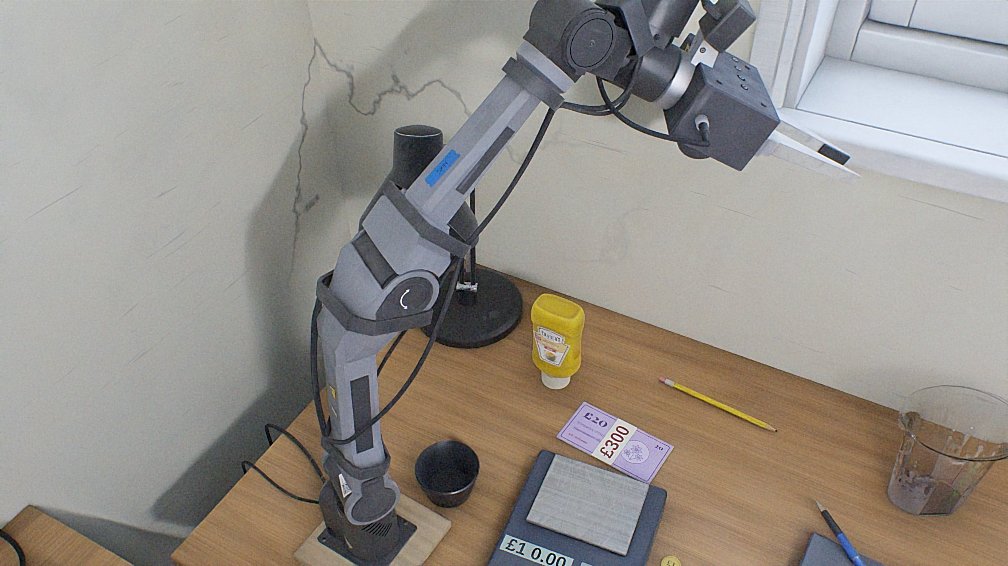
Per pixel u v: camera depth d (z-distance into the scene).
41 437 1.084
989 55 0.997
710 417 1.185
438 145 0.912
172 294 1.207
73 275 1.048
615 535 1.011
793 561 1.025
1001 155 0.919
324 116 1.386
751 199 1.101
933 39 1.025
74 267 1.045
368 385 0.839
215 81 1.153
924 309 1.077
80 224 1.033
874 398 1.203
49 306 1.031
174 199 1.154
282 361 1.497
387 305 0.764
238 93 1.198
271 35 1.220
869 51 1.058
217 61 1.145
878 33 1.041
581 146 1.182
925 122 0.968
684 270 1.228
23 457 1.069
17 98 0.914
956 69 1.023
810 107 0.996
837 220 1.060
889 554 1.030
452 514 1.078
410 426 1.182
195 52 1.107
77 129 0.989
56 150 0.974
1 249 0.952
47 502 1.126
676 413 1.191
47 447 1.097
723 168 1.093
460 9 1.141
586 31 0.713
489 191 1.322
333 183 1.466
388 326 0.778
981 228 0.978
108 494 1.221
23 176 0.948
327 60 1.319
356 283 0.777
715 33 0.754
